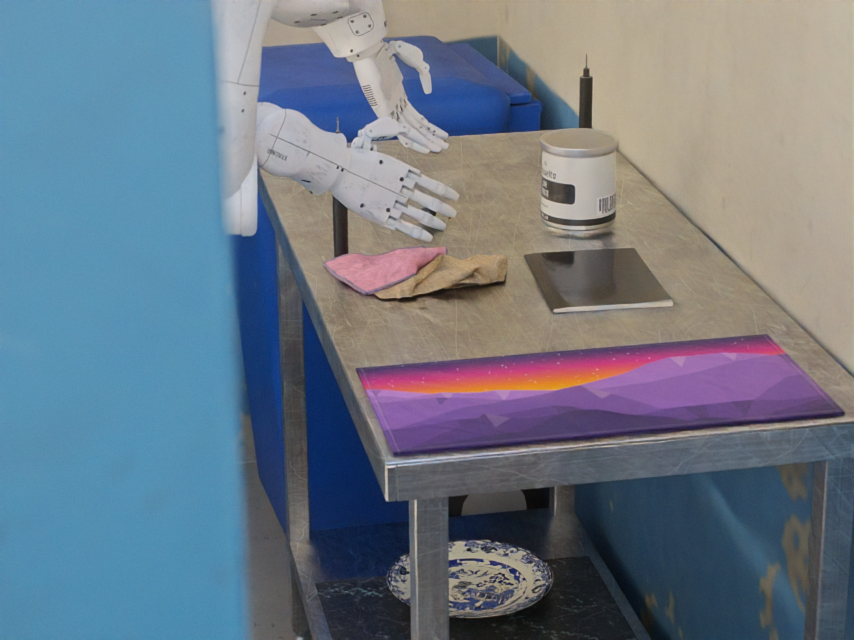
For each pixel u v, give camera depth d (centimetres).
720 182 271.9
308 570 328.3
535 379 227.9
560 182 277.1
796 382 226.3
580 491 359.4
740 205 264.8
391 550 334.6
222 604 61.8
